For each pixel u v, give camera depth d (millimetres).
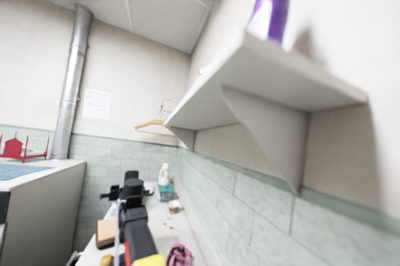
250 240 367
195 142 971
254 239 353
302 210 257
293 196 278
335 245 208
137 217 348
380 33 198
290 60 143
